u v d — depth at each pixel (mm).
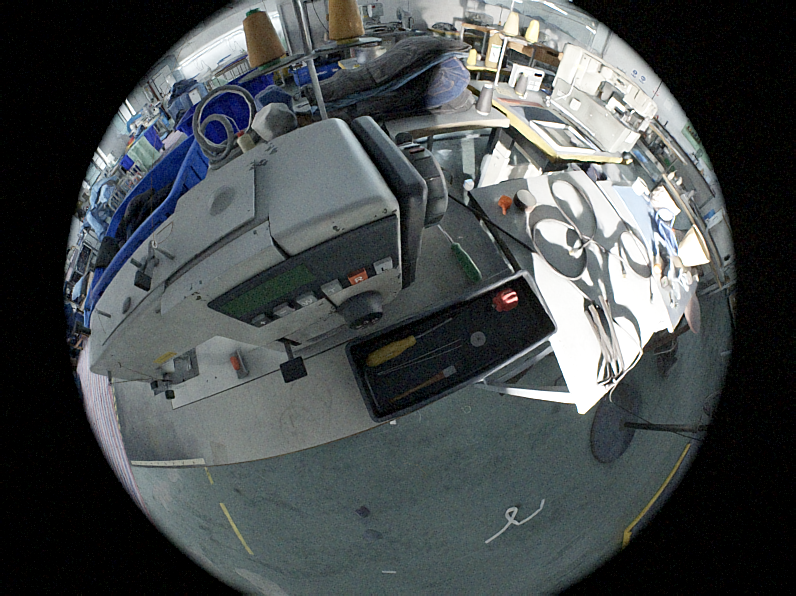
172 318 110
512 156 1543
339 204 123
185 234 118
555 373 987
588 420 874
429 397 266
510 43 1139
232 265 110
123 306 97
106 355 89
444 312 326
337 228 129
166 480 662
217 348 319
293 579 507
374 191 128
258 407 288
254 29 104
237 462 251
